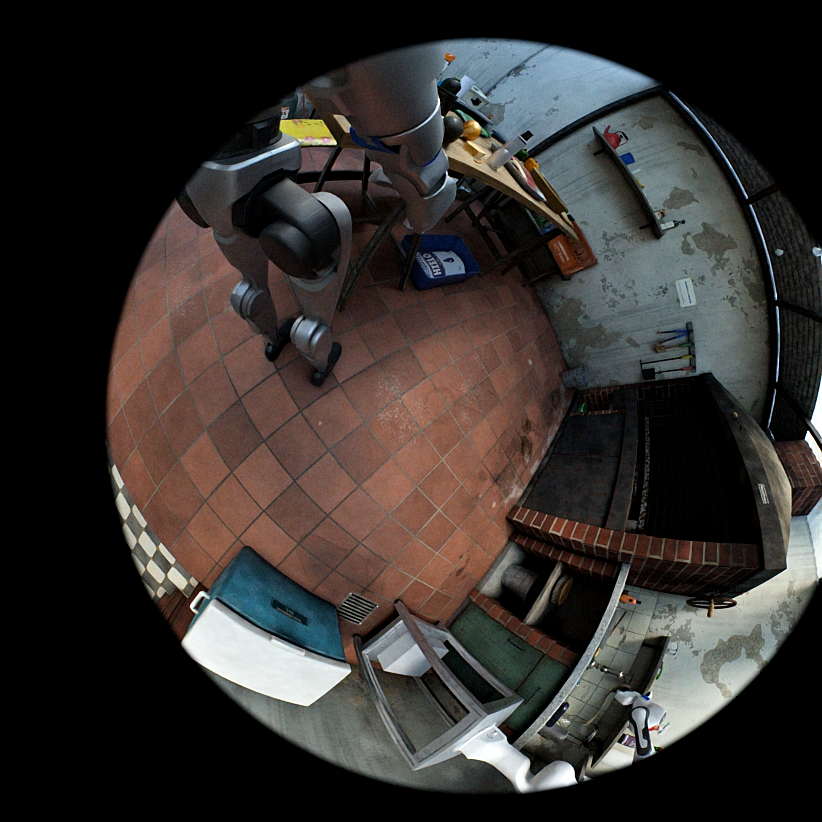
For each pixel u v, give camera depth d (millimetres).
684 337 1130
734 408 680
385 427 787
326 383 615
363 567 621
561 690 267
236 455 337
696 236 529
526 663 467
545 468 1537
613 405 1683
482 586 1029
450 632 733
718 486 841
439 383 994
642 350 1515
